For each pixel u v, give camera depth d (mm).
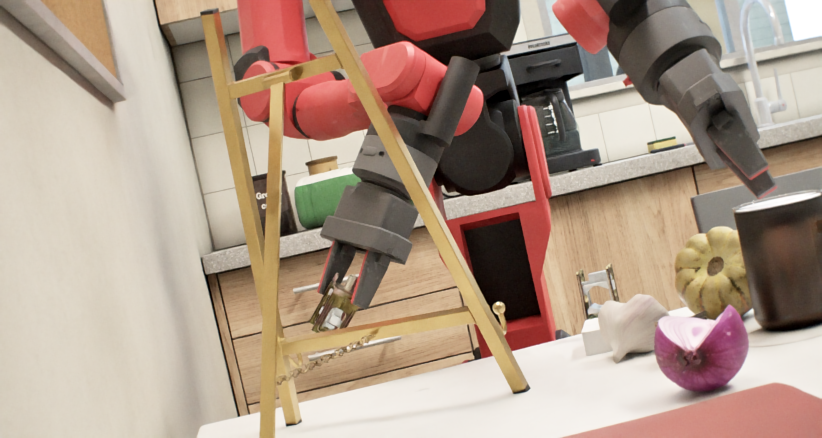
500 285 1563
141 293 1198
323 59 925
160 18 2586
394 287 2390
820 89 3138
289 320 2361
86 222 930
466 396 1024
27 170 728
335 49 918
